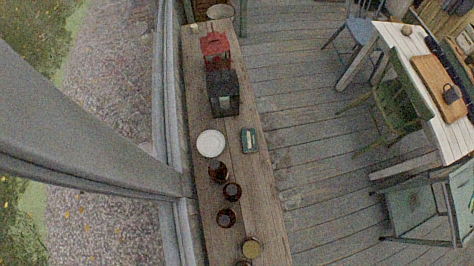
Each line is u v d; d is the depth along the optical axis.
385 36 0.870
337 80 1.542
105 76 1.674
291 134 1.422
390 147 1.358
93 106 1.561
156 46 0.982
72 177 0.223
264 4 1.968
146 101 1.552
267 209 0.828
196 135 0.957
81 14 2.142
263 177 0.878
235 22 1.857
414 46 0.855
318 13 1.918
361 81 1.582
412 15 1.734
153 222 1.225
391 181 1.263
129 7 2.069
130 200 1.277
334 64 1.649
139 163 0.398
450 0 1.031
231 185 0.605
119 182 0.312
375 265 1.056
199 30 1.216
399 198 1.067
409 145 1.356
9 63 0.113
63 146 0.187
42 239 1.142
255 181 0.873
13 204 1.193
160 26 1.043
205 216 0.825
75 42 1.913
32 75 0.145
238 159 0.910
